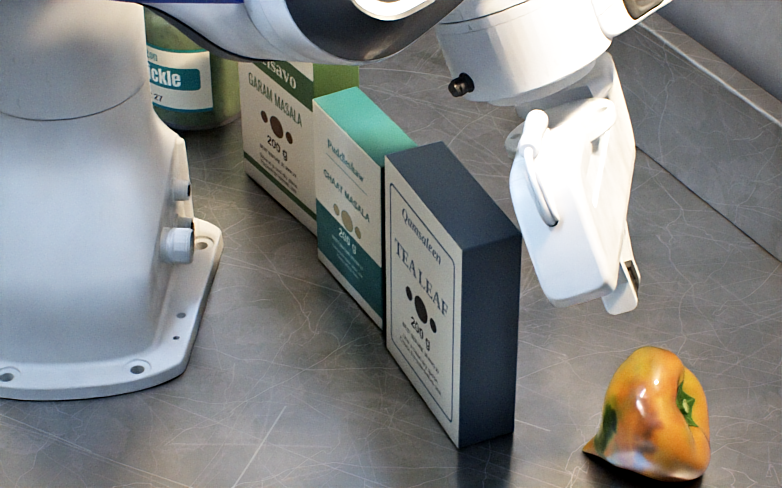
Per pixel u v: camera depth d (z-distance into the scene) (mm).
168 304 1248
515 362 1129
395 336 1204
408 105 1460
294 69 1262
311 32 933
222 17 996
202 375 1207
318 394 1192
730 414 1176
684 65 1327
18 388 1183
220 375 1207
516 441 1157
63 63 1159
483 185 1374
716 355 1222
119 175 1203
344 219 1240
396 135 1193
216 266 1295
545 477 1132
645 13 1038
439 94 1472
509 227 1079
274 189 1353
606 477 1132
